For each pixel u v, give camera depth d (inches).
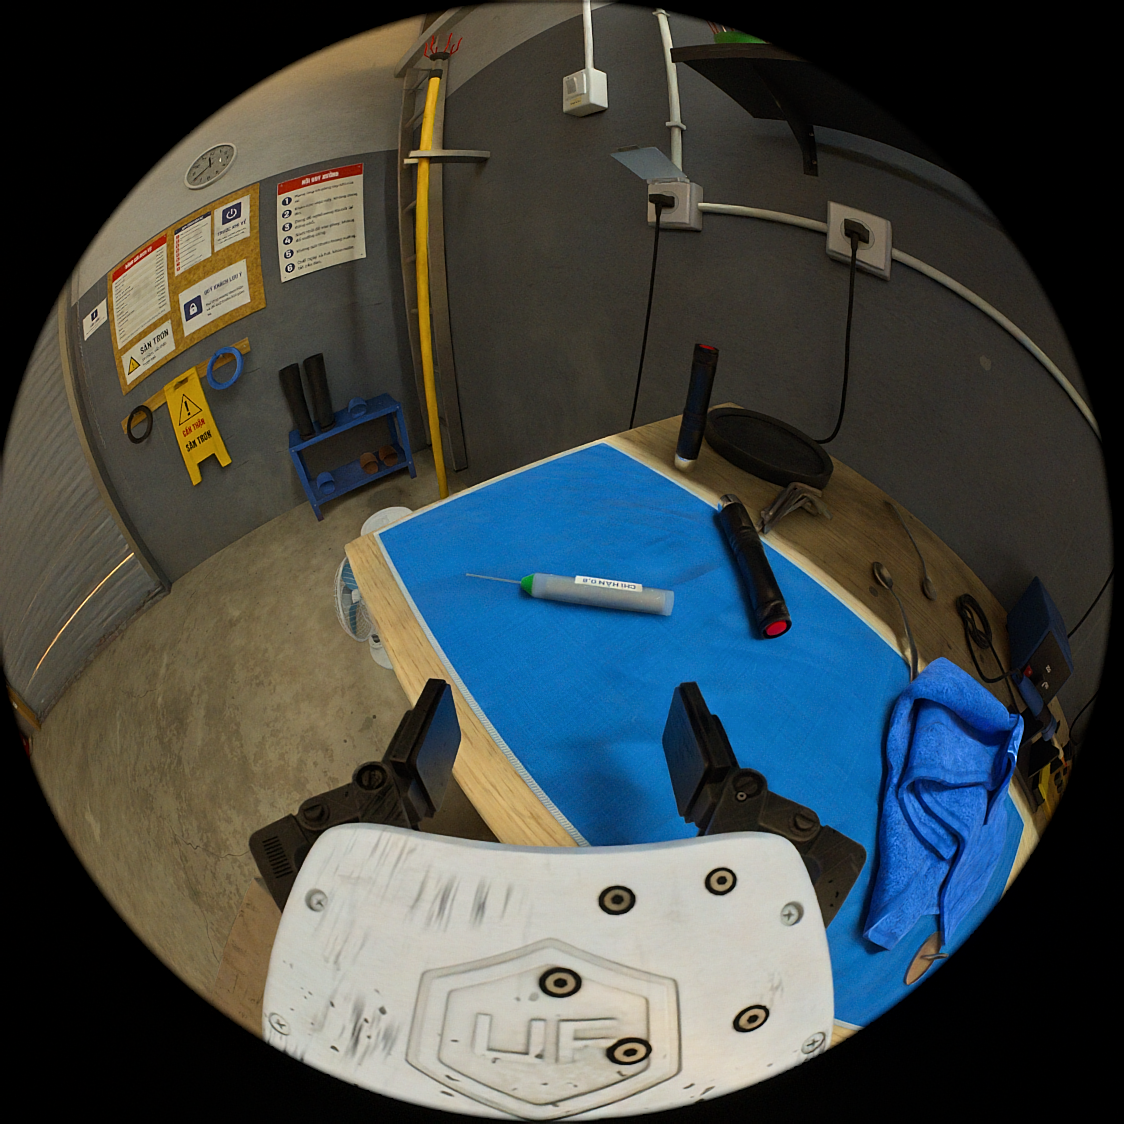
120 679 29.58
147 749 23.26
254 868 18.94
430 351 36.54
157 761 22.91
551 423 39.06
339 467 71.79
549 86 9.13
